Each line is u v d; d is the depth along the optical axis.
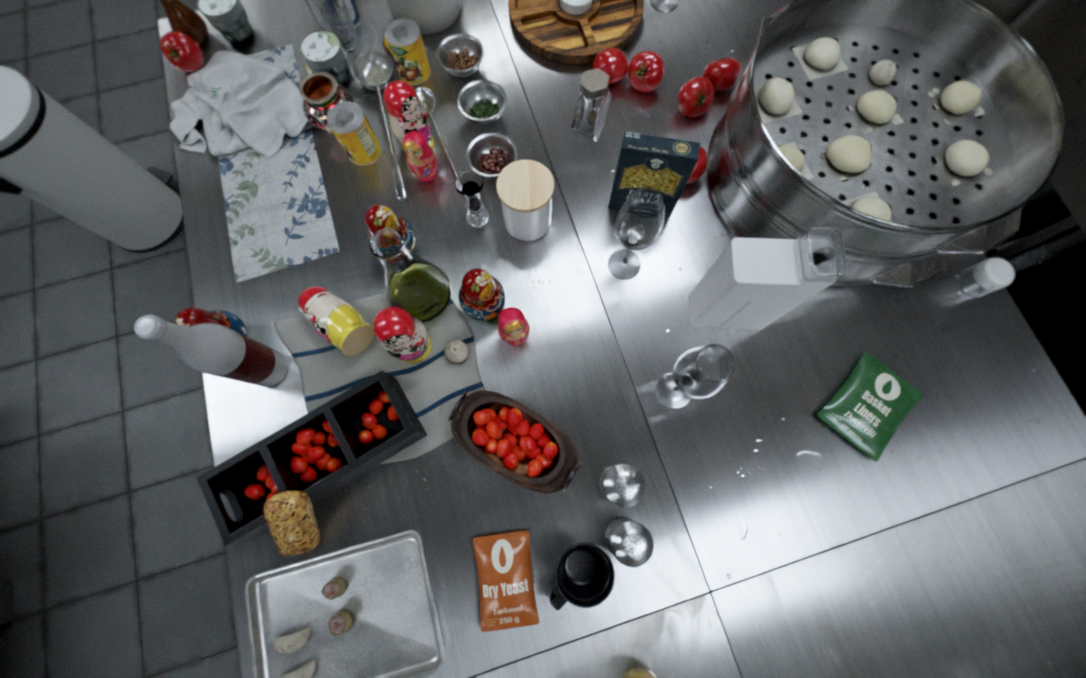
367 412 0.870
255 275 0.953
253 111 1.029
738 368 0.899
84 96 2.047
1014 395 0.883
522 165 0.871
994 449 0.857
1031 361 0.900
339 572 0.804
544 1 1.131
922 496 0.836
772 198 0.817
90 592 1.530
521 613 0.765
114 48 2.116
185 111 1.036
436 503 0.837
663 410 0.878
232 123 1.001
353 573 0.804
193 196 1.002
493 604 0.764
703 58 1.093
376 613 0.787
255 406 0.883
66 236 1.869
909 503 0.833
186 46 1.034
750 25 1.118
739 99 0.843
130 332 1.763
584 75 0.916
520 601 0.765
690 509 0.832
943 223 0.814
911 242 0.758
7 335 1.762
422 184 1.008
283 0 1.144
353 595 0.795
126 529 1.580
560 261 0.959
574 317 0.927
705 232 0.975
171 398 1.697
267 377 0.848
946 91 0.868
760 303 0.779
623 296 0.939
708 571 0.806
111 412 1.684
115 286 1.812
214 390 0.892
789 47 0.915
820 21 0.920
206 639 1.493
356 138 0.945
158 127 2.004
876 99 0.849
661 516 0.829
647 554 0.734
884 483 0.842
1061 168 1.443
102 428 1.669
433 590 0.800
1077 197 1.426
